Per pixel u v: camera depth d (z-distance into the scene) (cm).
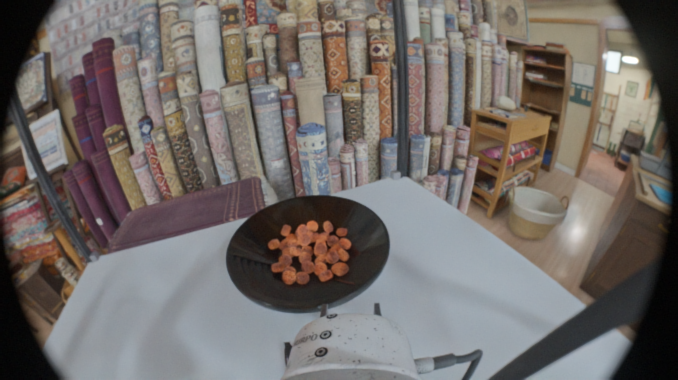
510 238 143.6
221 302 38.9
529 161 178.0
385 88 132.4
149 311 33.6
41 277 61.4
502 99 151.2
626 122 223.3
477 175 197.1
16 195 57.2
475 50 141.0
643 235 41.3
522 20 199.4
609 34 171.1
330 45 123.7
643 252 40.6
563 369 15.4
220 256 51.5
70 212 113.0
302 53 122.6
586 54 138.5
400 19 55.1
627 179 77.7
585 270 90.4
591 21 110.1
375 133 138.8
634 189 49.8
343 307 38.1
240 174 135.9
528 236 135.3
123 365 20.5
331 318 12.1
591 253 99.8
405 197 70.0
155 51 109.3
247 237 49.9
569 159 216.6
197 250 53.3
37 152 25.5
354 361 8.4
